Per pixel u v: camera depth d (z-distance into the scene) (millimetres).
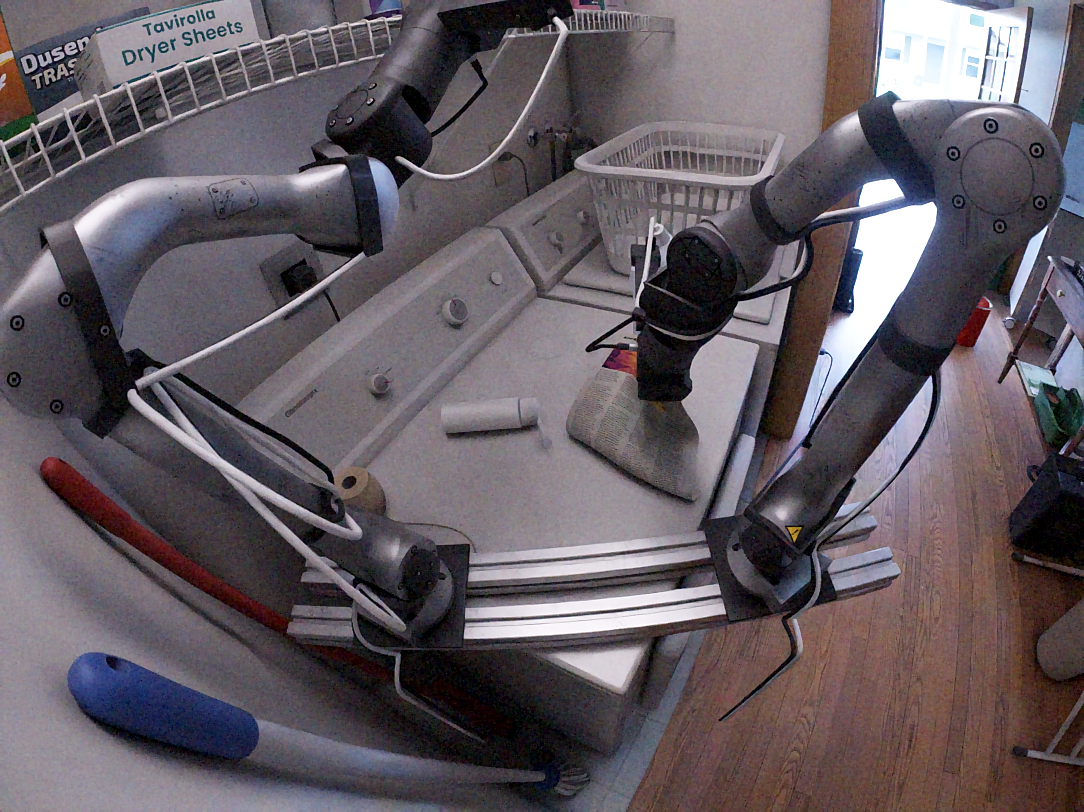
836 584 450
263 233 258
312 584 537
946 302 202
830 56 912
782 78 1032
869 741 924
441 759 747
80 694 93
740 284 339
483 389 846
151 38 248
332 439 683
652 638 536
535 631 468
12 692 69
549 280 1075
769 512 386
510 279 1001
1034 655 914
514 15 290
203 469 237
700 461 665
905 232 3250
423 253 1034
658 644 603
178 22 262
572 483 665
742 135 1135
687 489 604
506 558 541
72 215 403
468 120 1021
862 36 832
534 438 740
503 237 1005
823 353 1555
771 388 1721
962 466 1534
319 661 960
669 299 386
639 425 679
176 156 507
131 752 101
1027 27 1483
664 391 562
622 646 480
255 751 163
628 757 1042
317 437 666
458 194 1076
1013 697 851
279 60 448
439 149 828
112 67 231
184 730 127
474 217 1153
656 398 610
